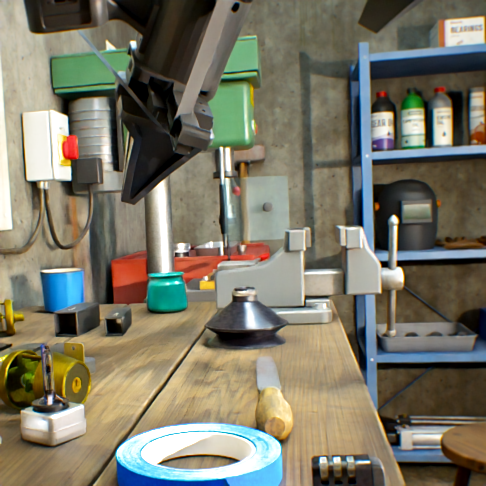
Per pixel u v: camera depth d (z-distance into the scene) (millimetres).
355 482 392
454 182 2860
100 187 1763
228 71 1653
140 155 462
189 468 510
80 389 664
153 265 1794
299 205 2984
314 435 569
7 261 1442
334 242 2973
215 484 437
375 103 2705
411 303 2939
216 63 416
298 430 584
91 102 1744
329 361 835
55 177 1531
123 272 2134
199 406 671
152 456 513
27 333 1158
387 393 2994
